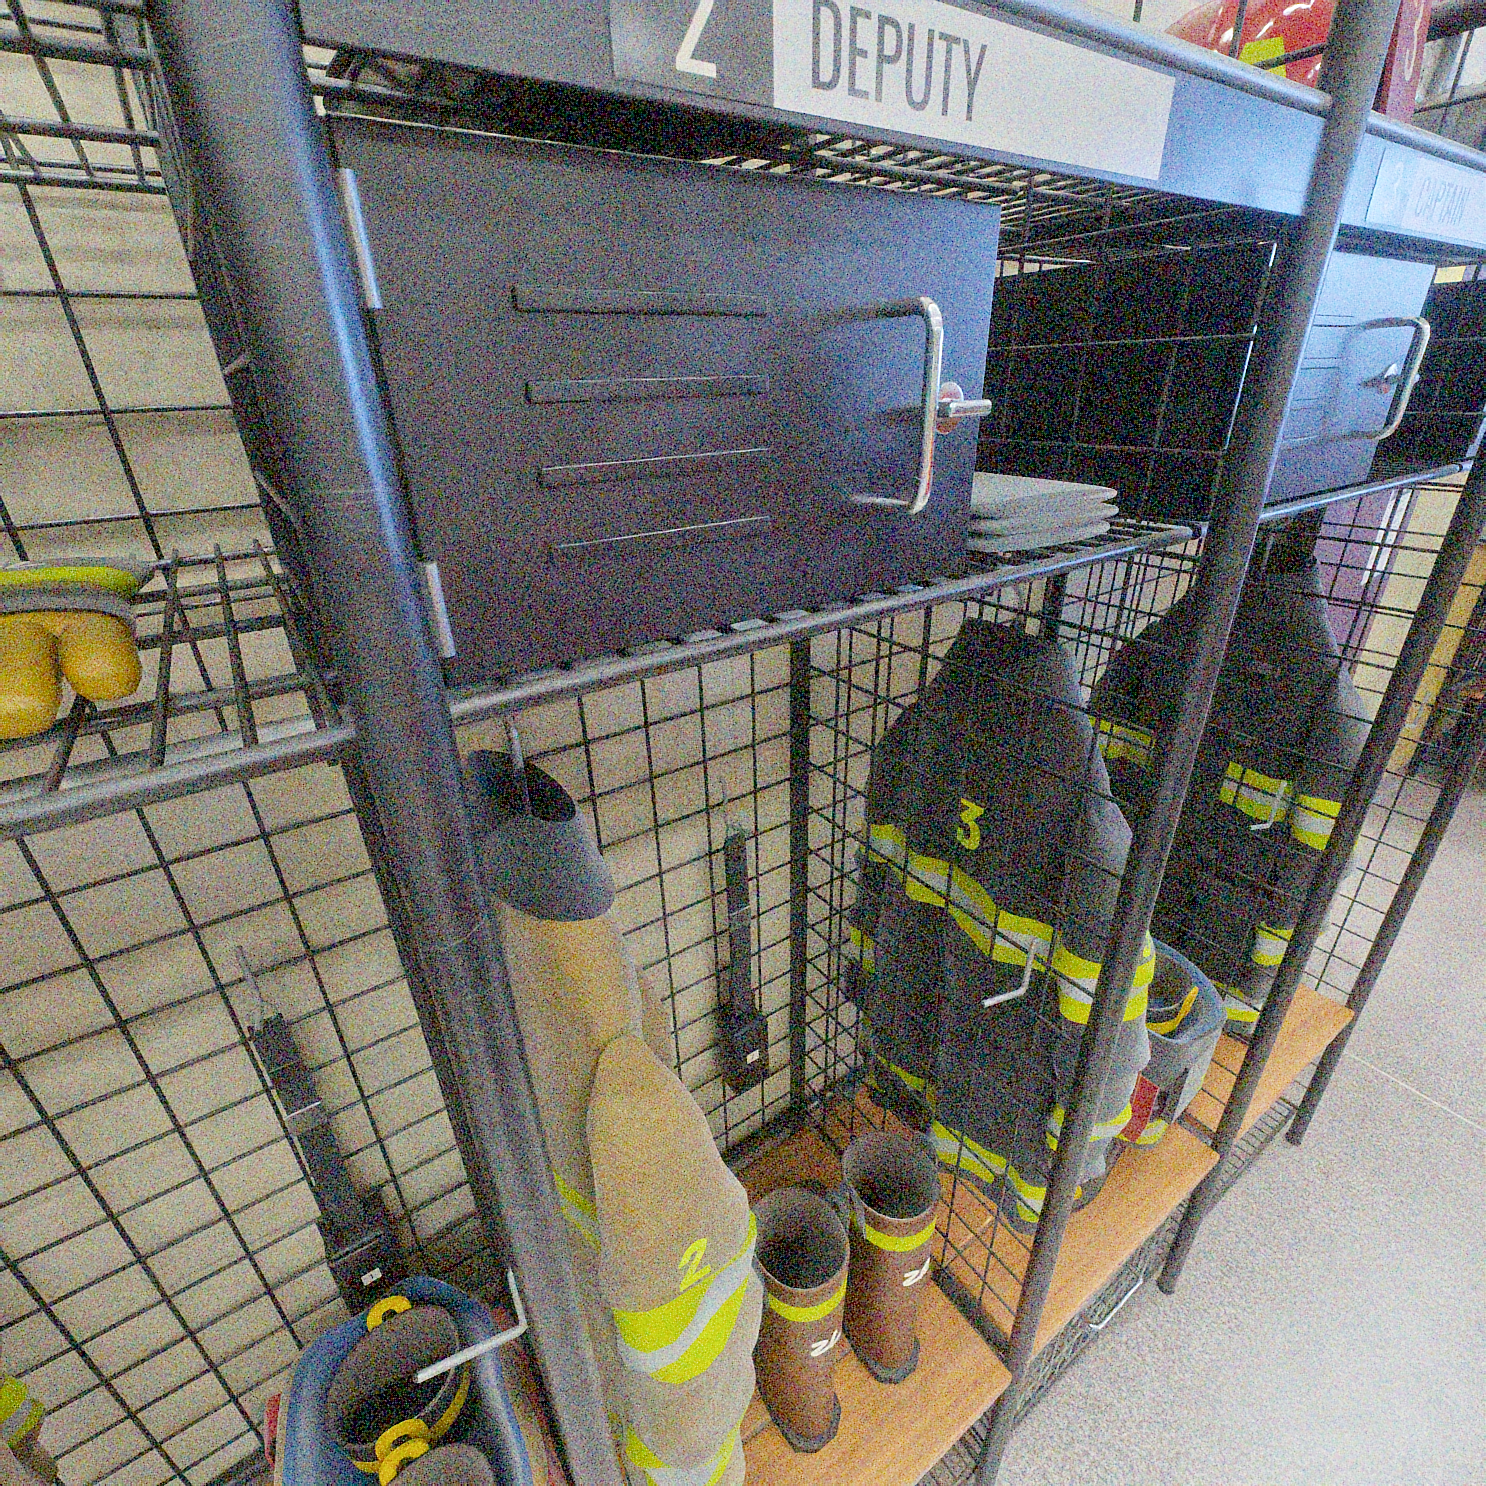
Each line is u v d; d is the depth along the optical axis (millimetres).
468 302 255
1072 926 841
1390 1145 1849
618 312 282
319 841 793
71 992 713
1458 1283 1568
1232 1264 1615
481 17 204
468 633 295
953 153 303
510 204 252
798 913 1251
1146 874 679
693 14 232
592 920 530
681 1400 590
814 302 329
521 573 298
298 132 184
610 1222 506
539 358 274
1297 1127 1835
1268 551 1148
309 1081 821
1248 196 420
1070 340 640
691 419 316
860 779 1262
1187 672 597
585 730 892
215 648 680
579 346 280
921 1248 935
